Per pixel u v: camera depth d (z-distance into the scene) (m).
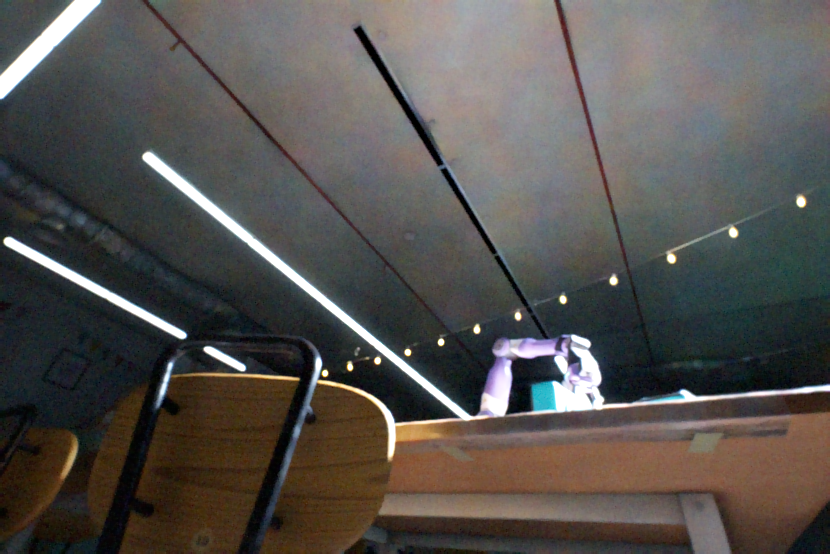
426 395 7.741
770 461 0.485
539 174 3.732
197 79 3.325
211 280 5.641
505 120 3.346
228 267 5.358
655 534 0.982
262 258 5.134
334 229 4.582
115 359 6.776
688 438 0.451
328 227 4.565
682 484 0.604
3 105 3.706
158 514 0.475
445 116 3.369
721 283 4.672
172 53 3.175
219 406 0.532
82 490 1.398
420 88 3.203
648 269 4.603
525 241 4.438
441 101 3.270
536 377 6.924
